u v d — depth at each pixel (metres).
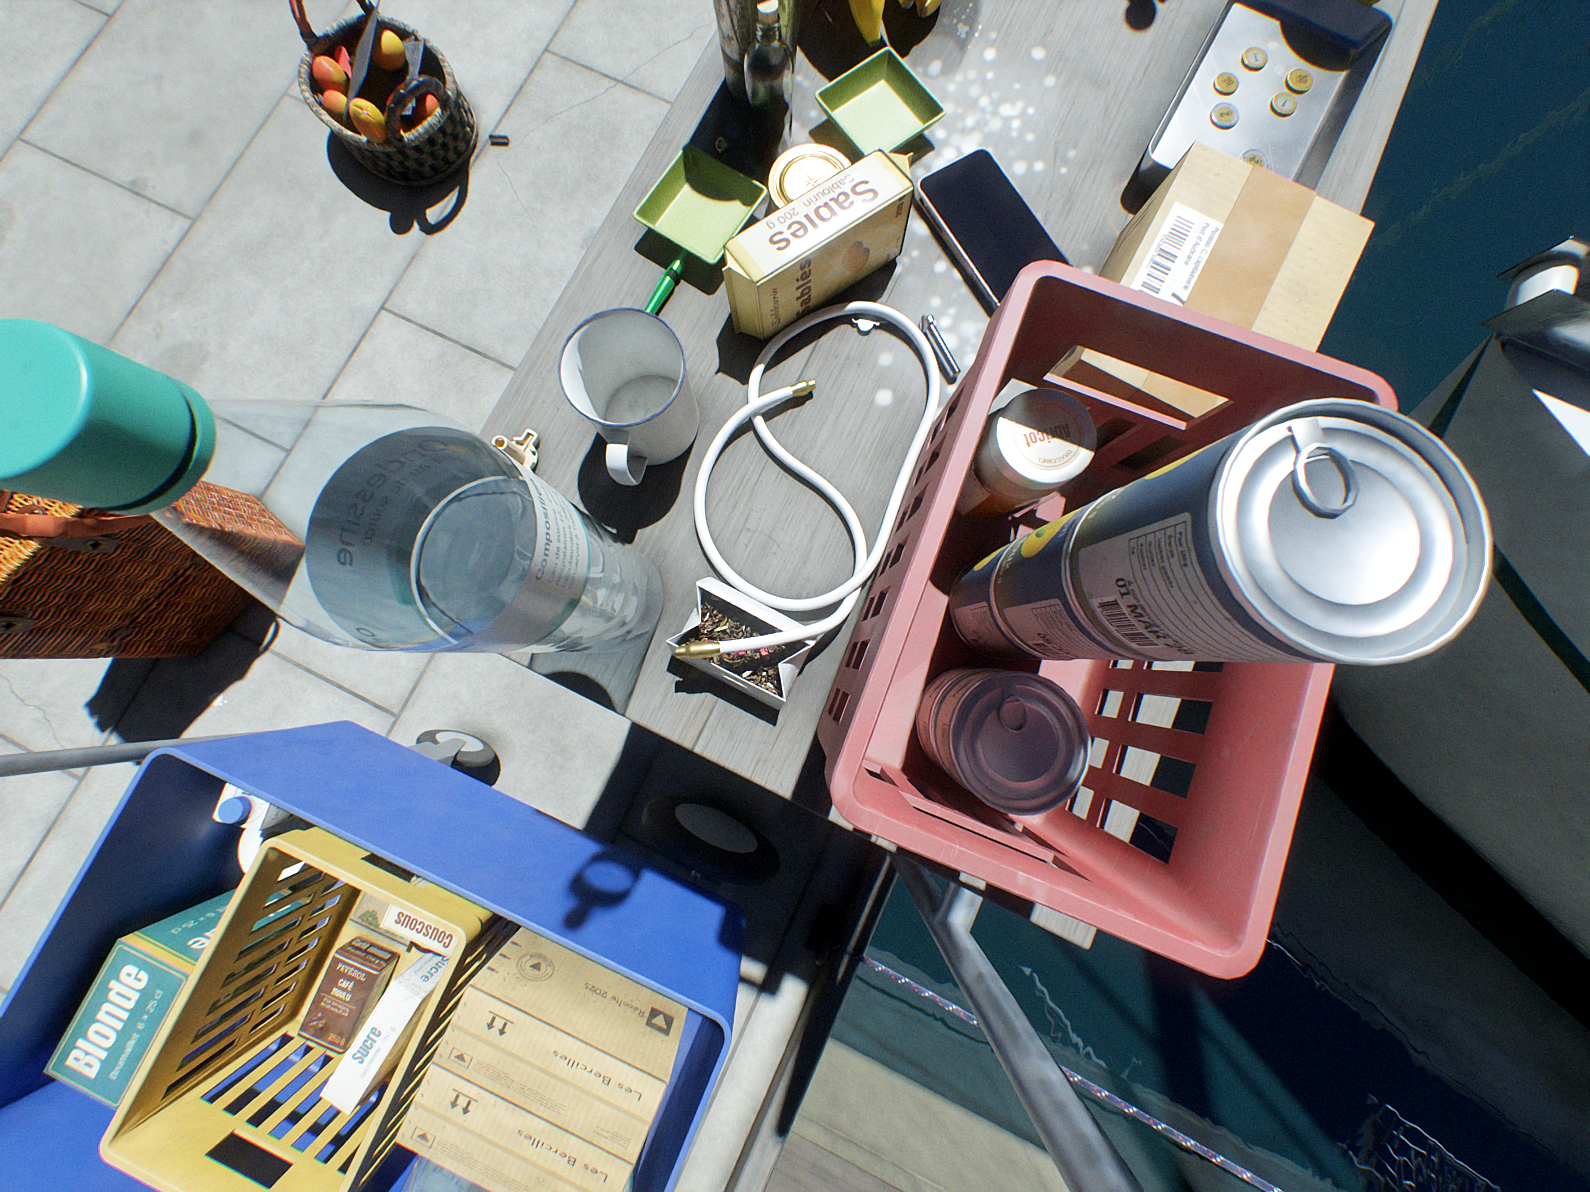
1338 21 0.457
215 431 0.108
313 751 0.754
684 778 1.174
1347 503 0.155
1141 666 0.336
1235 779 0.244
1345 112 0.435
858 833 0.382
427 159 1.320
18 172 1.383
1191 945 0.214
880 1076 1.707
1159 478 0.190
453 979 0.637
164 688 1.201
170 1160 0.611
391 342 1.318
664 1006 0.632
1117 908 0.218
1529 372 0.816
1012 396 0.427
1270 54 0.463
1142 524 0.186
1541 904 1.454
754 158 0.457
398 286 1.339
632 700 0.394
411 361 1.311
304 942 0.783
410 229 1.361
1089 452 0.310
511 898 0.631
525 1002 0.554
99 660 1.210
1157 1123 0.905
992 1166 1.558
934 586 0.398
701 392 0.428
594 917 0.664
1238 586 0.150
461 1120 0.527
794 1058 1.044
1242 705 0.255
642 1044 0.566
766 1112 1.037
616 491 0.416
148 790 0.643
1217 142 0.451
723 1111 1.084
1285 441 0.160
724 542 0.411
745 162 0.457
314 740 0.783
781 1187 1.187
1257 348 0.250
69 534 0.846
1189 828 0.258
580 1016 0.566
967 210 0.438
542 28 1.445
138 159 1.389
